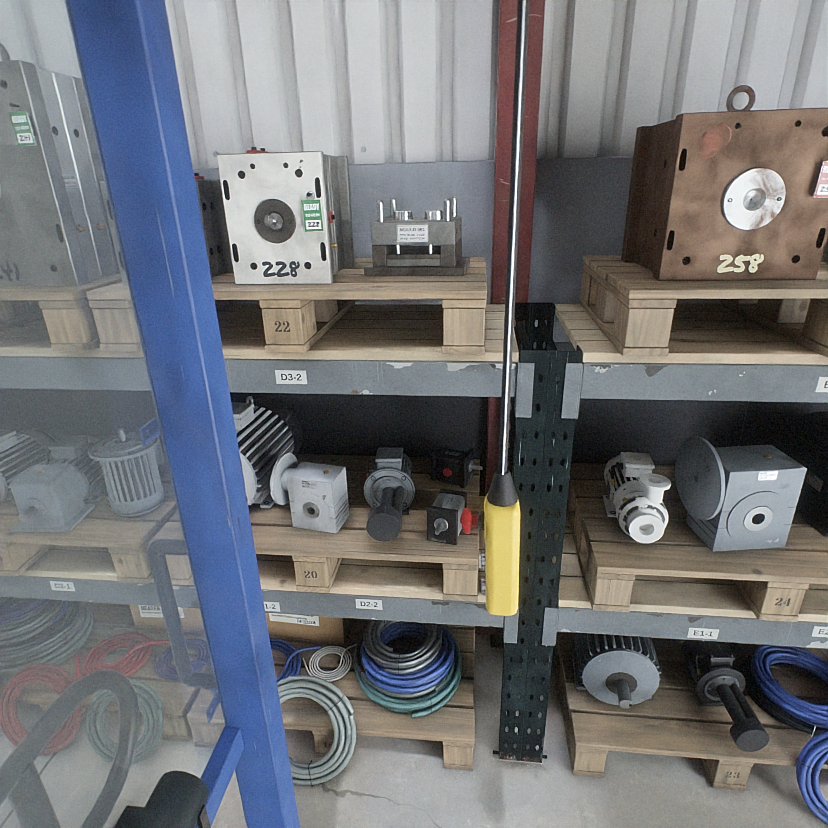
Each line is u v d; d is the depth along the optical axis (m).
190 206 0.661
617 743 1.748
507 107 1.607
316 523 1.650
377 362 1.362
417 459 2.078
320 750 1.873
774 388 1.279
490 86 1.738
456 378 1.355
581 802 1.731
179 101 0.632
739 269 1.274
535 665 1.683
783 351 1.268
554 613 1.593
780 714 1.795
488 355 1.326
